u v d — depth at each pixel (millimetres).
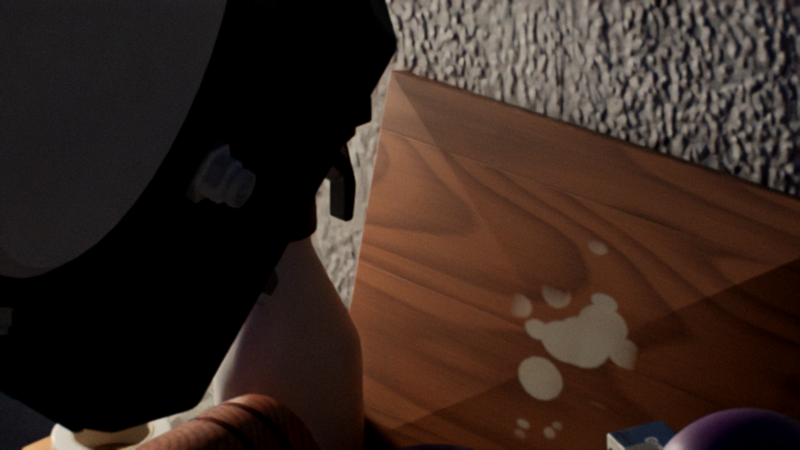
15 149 230
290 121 418
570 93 1031
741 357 966
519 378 1057
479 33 1064
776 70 938
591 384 1026
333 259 1201
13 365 429
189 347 423
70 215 250
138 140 262
